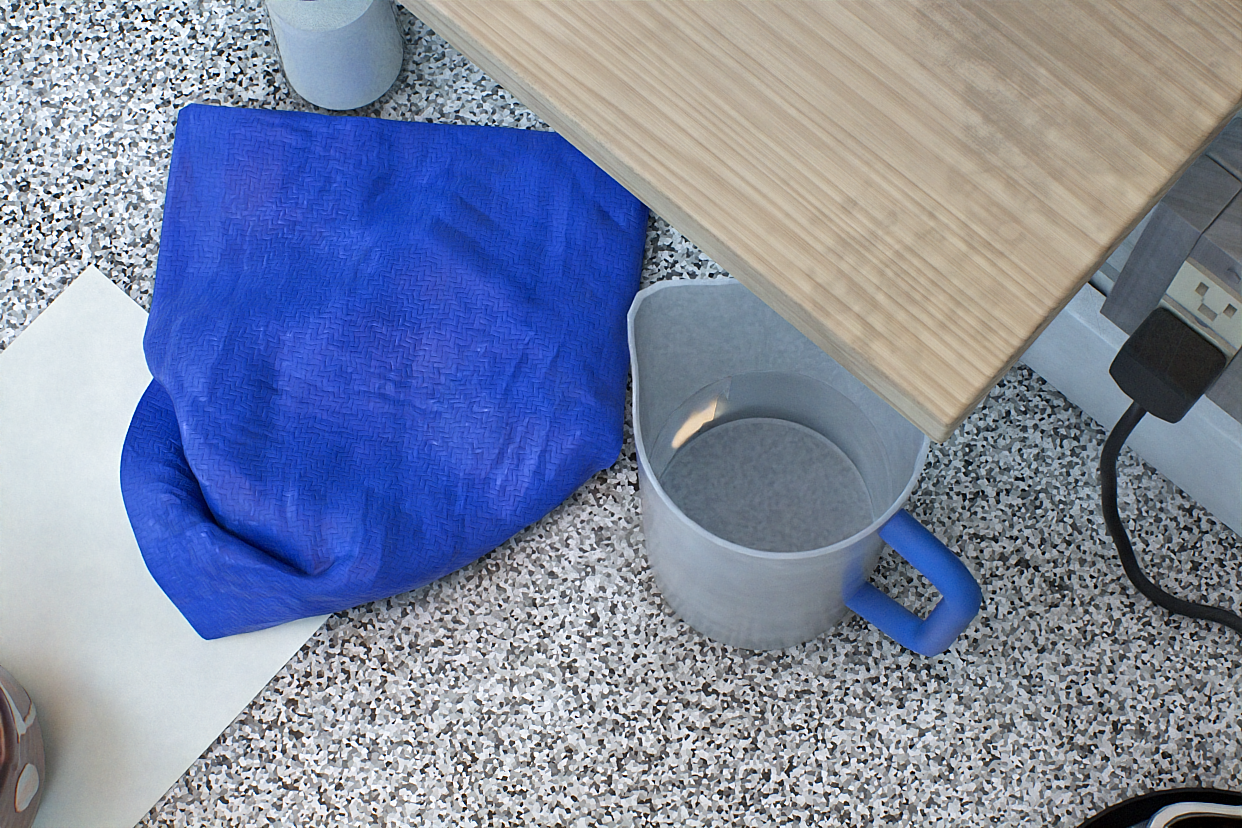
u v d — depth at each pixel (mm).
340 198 1119
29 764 993
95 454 1092
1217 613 1054
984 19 625
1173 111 616
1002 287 602
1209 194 804
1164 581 1067
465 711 1053
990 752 1044
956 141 614
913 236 606
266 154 1126
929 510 1079
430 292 1088
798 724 1049
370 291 1085
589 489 1084
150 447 1074
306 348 1076
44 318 1113
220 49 1157
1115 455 971
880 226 607
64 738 1051
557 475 1061
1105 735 1045
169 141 1142
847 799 1039
